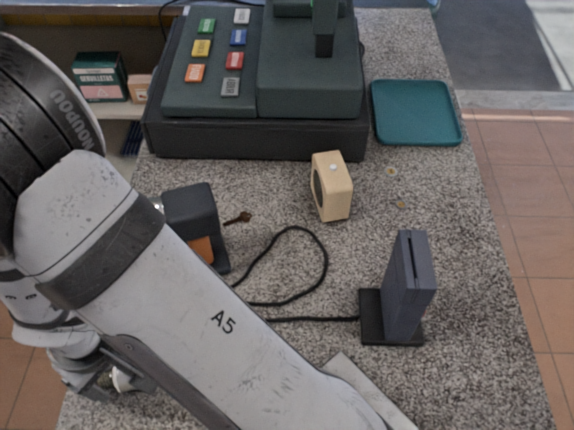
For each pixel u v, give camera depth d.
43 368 1.585
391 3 1.263
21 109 0.158
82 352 0.457
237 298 0.213
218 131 0.843
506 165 2.156
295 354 0.226
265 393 0.205
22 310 0.336
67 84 0.172
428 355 0.667
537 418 0.614
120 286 0.176
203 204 0.645
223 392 0.197
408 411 0.621
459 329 0.691
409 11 1.237
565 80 2.544
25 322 0.361
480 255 0.770
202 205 0.644
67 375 0.494
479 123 2.332
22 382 1.556
